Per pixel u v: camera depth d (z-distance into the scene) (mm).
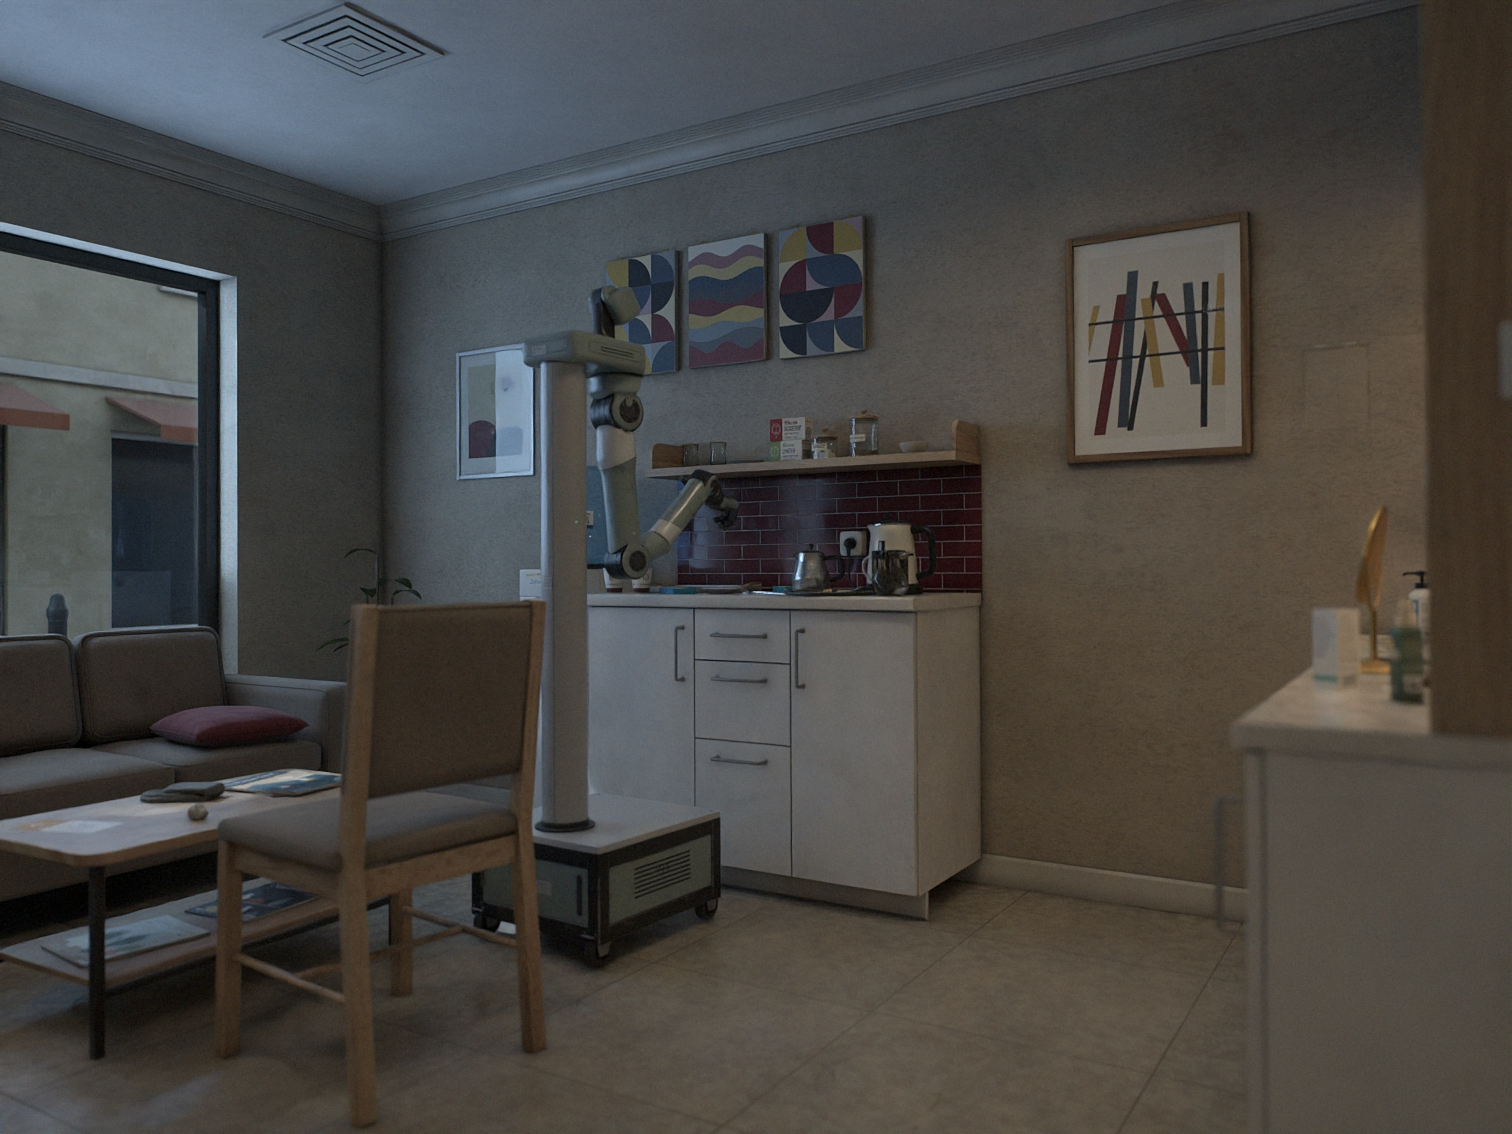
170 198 4172
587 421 4370
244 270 4425
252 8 3140
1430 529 1235
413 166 4383
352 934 2018
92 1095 2129
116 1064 2261
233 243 4386
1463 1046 1218
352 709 2014
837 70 3554
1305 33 3053
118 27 3246
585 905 2789
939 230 3607
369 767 2039
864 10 3171
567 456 2940
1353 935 1273
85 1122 2025
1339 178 3009
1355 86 2990
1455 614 1223
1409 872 1245
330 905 2829
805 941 2979
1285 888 1310
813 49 3409
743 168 3998
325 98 3744
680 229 4141
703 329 4059
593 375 3124
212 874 3665
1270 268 3096
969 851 3426
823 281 3802
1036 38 3341
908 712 3099
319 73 3555
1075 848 3371
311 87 3658
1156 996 2587
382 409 4987
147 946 2509
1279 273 3085
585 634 2978
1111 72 3318
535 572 3967
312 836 2130
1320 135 3033
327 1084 2168
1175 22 3169
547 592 2945
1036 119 3442
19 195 3732
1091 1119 2015
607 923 2782
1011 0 3119
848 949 2915
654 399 4201
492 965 2812
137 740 3684
